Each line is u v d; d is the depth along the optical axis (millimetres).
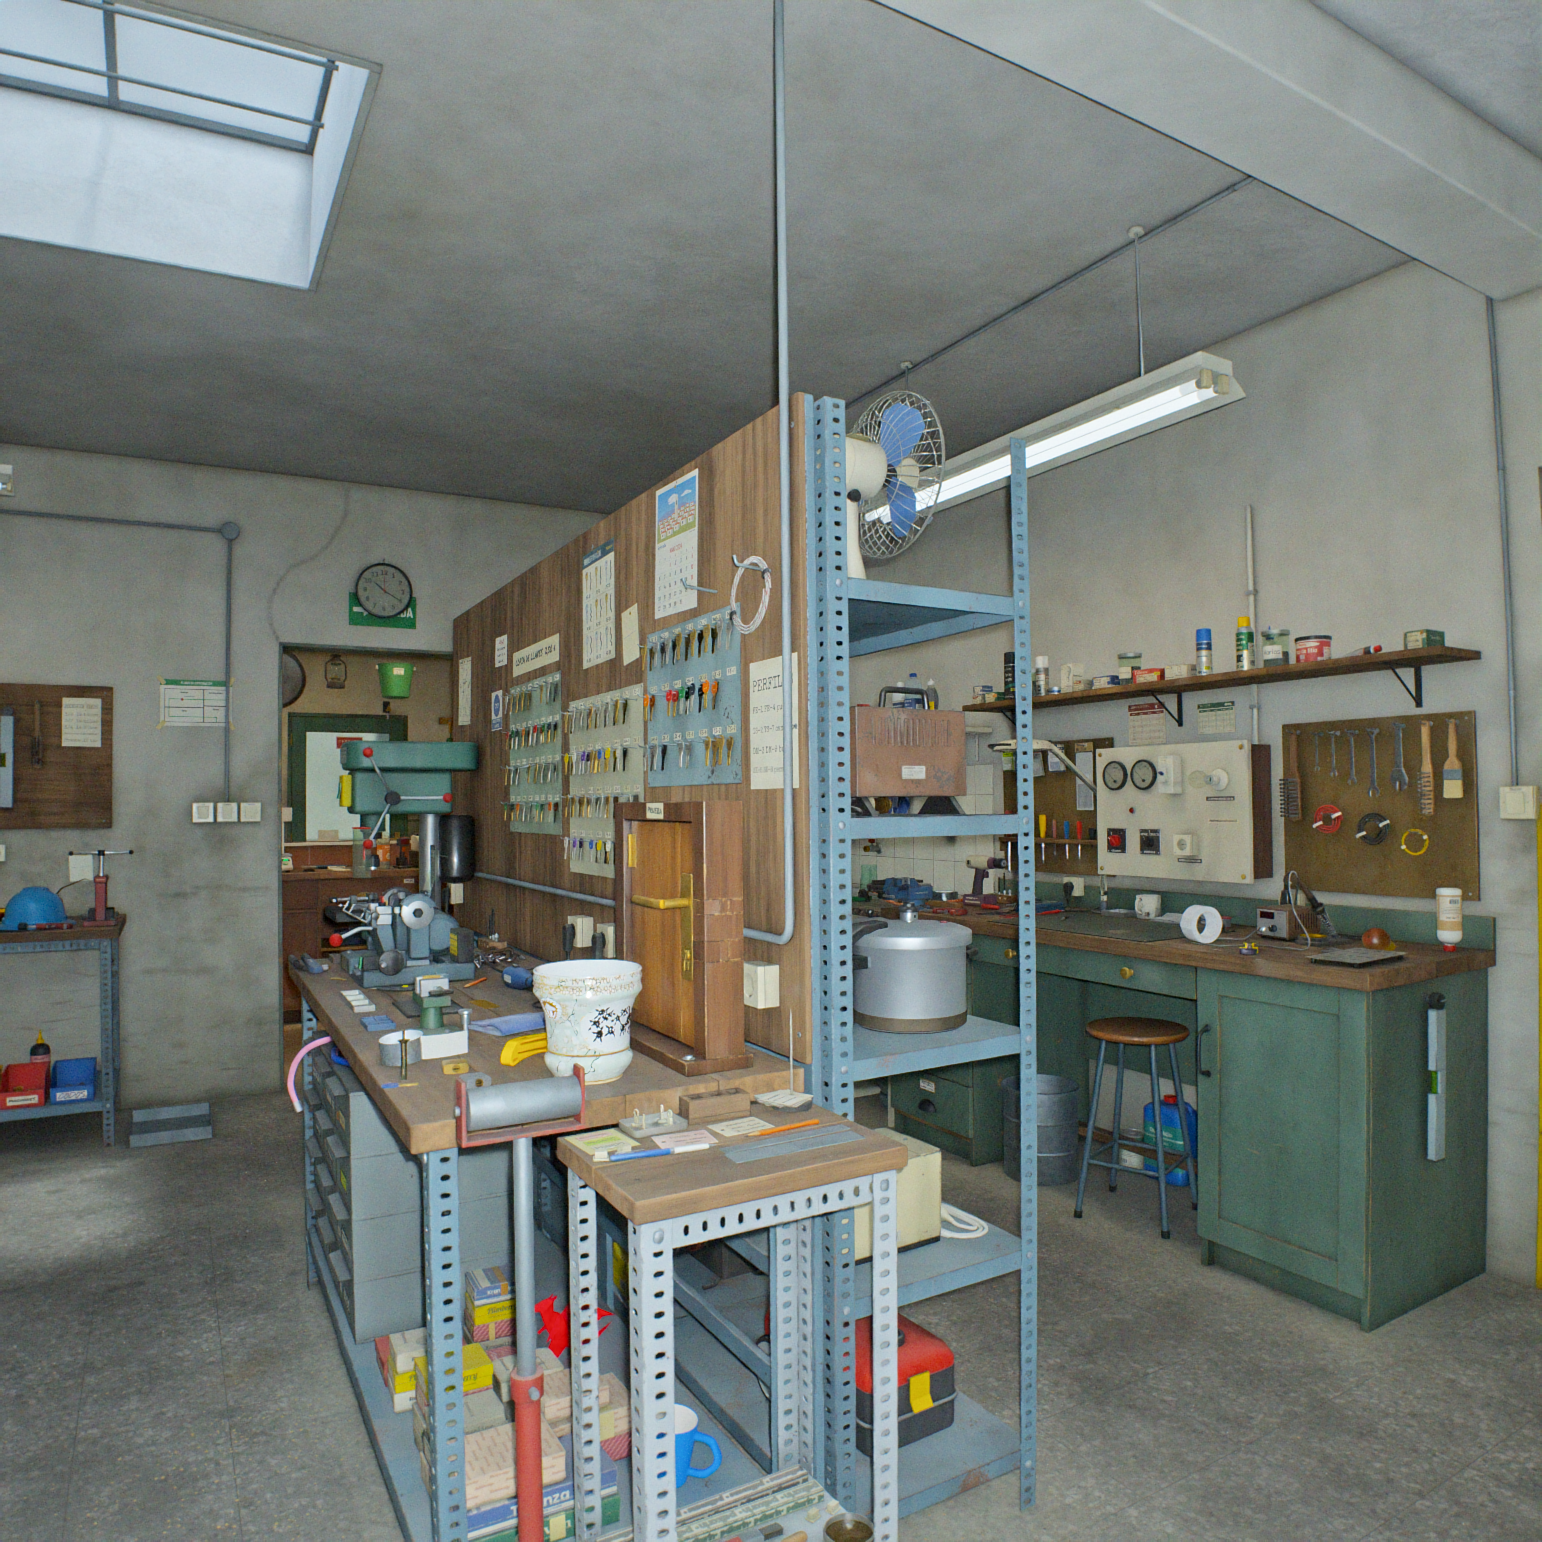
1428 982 2638
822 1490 1533
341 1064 2458
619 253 2966
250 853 4790
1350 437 3152
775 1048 1769
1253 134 2064
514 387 3933
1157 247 2934
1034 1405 1906
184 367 3654
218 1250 3045
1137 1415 2182
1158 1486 1939
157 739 4613
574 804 2576
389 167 2518
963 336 3533
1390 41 2064
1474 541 2835
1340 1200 2538
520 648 3062
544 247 2923
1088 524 4094
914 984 1913
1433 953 2746
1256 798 3355
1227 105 1975
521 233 2846
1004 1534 1821
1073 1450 2067
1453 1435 2042
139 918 4554
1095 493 4061
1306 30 1942
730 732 1913
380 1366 2093
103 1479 1946
